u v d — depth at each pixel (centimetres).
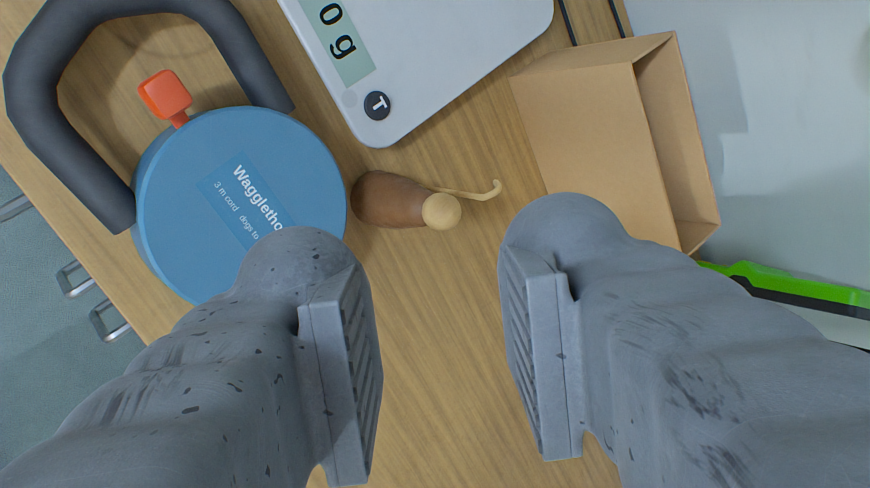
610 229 13.6
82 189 29.7
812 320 60.0
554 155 47.2
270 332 11.3
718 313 9.2
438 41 40.7
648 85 43.3
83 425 8.4
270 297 13.1
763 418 6.4
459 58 41.8
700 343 8.5
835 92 46.1
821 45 44.9
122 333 58.0
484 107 45.7
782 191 54.2
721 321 8.9
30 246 100.7
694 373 7.5
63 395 105.9
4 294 99.5
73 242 32.0
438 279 45.3
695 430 6.9
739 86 51.4
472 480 49.5
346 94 37.5
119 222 30.6
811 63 46.1
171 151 30.8
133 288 33.8
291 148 34.2
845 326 57.6
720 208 60.2
